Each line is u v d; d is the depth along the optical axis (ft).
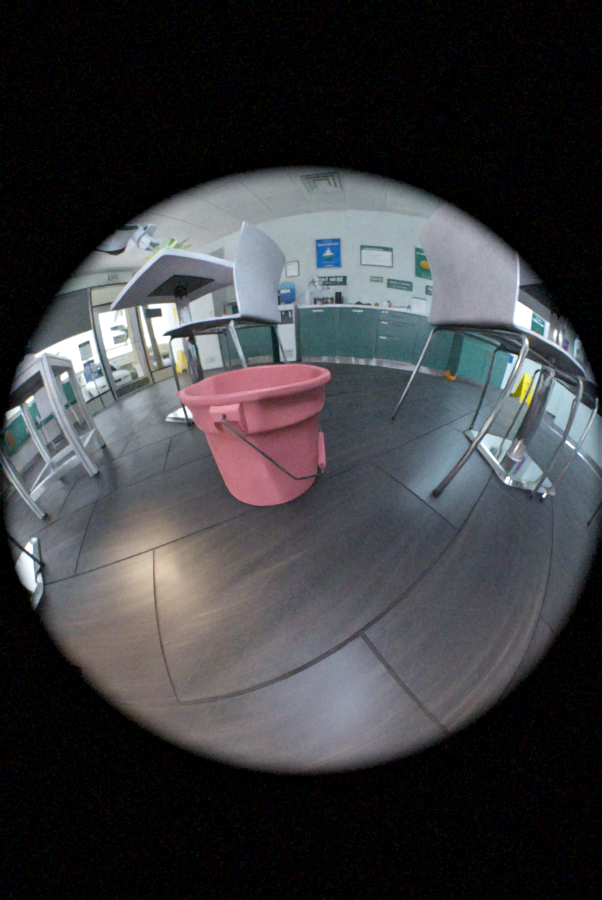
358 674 0.481
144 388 9.063
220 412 0.700
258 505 1.288
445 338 5.743
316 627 0.676
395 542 1.005
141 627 0.552
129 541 0.980
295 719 0.320
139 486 1.470
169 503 1.301
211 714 0.286
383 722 0.259
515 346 0.911
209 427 0.836
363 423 2.341
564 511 0.782
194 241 4.584
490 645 0.379
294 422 0.882
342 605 0.753
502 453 1.590
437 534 1.007
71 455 2.350
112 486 1.470
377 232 4.019
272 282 1.809
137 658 0.400
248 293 1.482
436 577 0.790
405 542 0.996
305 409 0.886
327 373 0.953
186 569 0.885
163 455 1.913
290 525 1.148
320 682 0.468
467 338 5.529
